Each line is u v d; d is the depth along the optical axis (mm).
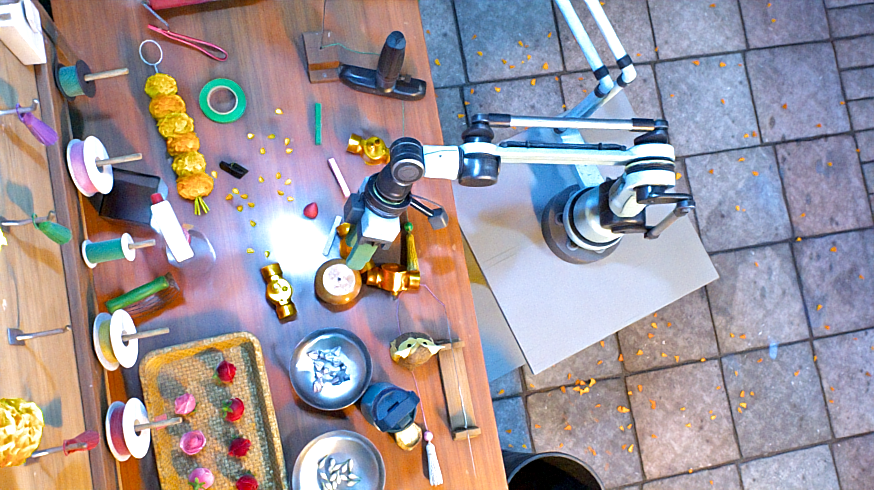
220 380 1266
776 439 2274
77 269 1028
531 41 2290
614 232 1363
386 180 1076
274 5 1383
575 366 2194
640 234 1588
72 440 829
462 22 2259
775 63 2424
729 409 2266
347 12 1406
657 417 2219
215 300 1304
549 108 2275
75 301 1021
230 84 1339
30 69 1030
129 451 1038
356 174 1373
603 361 2211
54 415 890
